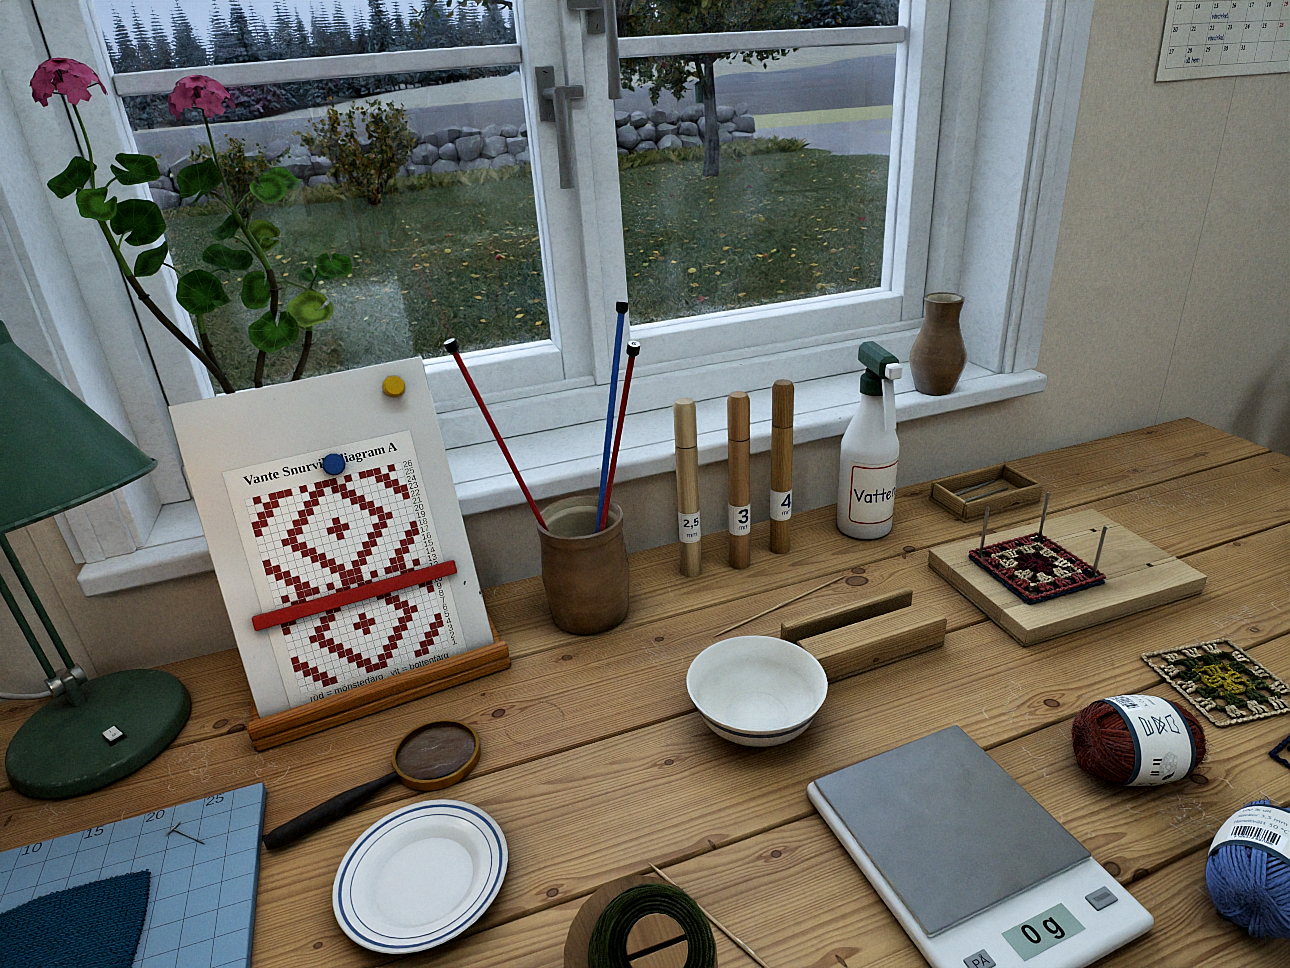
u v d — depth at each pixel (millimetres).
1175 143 1070
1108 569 883
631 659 837
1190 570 870
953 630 847
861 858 589
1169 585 849
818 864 605
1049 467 1161
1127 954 523
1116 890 547
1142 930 525
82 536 796
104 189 643
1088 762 641
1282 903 494
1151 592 840
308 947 568
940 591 908
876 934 551
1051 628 810
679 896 424
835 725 734
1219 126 1084
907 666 799
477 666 819
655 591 945
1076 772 665
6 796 711
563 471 935
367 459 785
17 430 466
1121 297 1156
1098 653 795
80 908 585
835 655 769
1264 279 1247
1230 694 723
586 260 981
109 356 836
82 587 793
